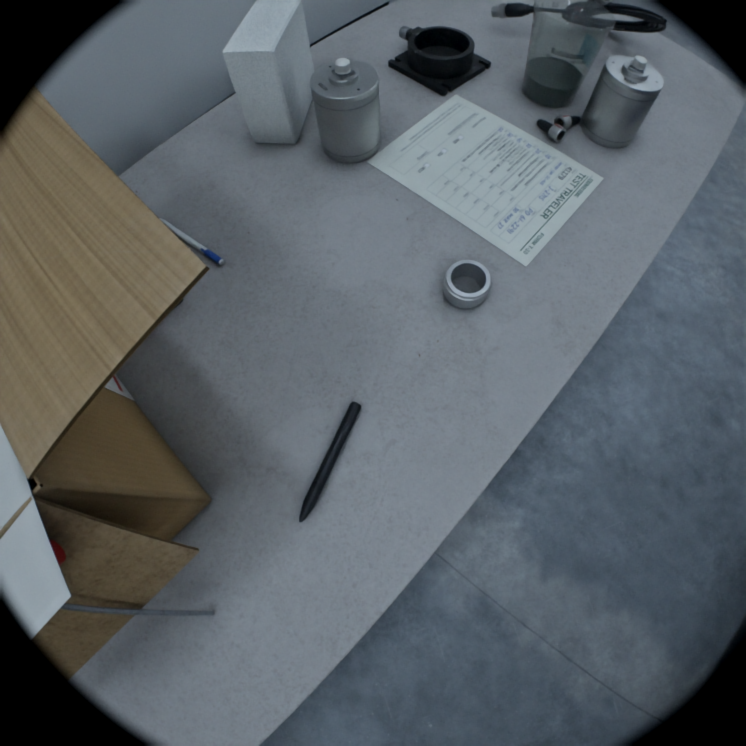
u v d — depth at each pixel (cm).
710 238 157.0
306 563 38.1
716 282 149.2
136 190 55.7
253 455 41.9
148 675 34.1
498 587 113.5
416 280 49.2
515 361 45.2
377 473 41.1
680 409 131.2
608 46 68.1
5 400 19.3
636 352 138.9
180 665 34.6
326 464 40.2
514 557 116.3
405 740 98.8
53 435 18.3
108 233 20.4
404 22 70.2
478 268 46.8
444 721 100.6
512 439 42.1
